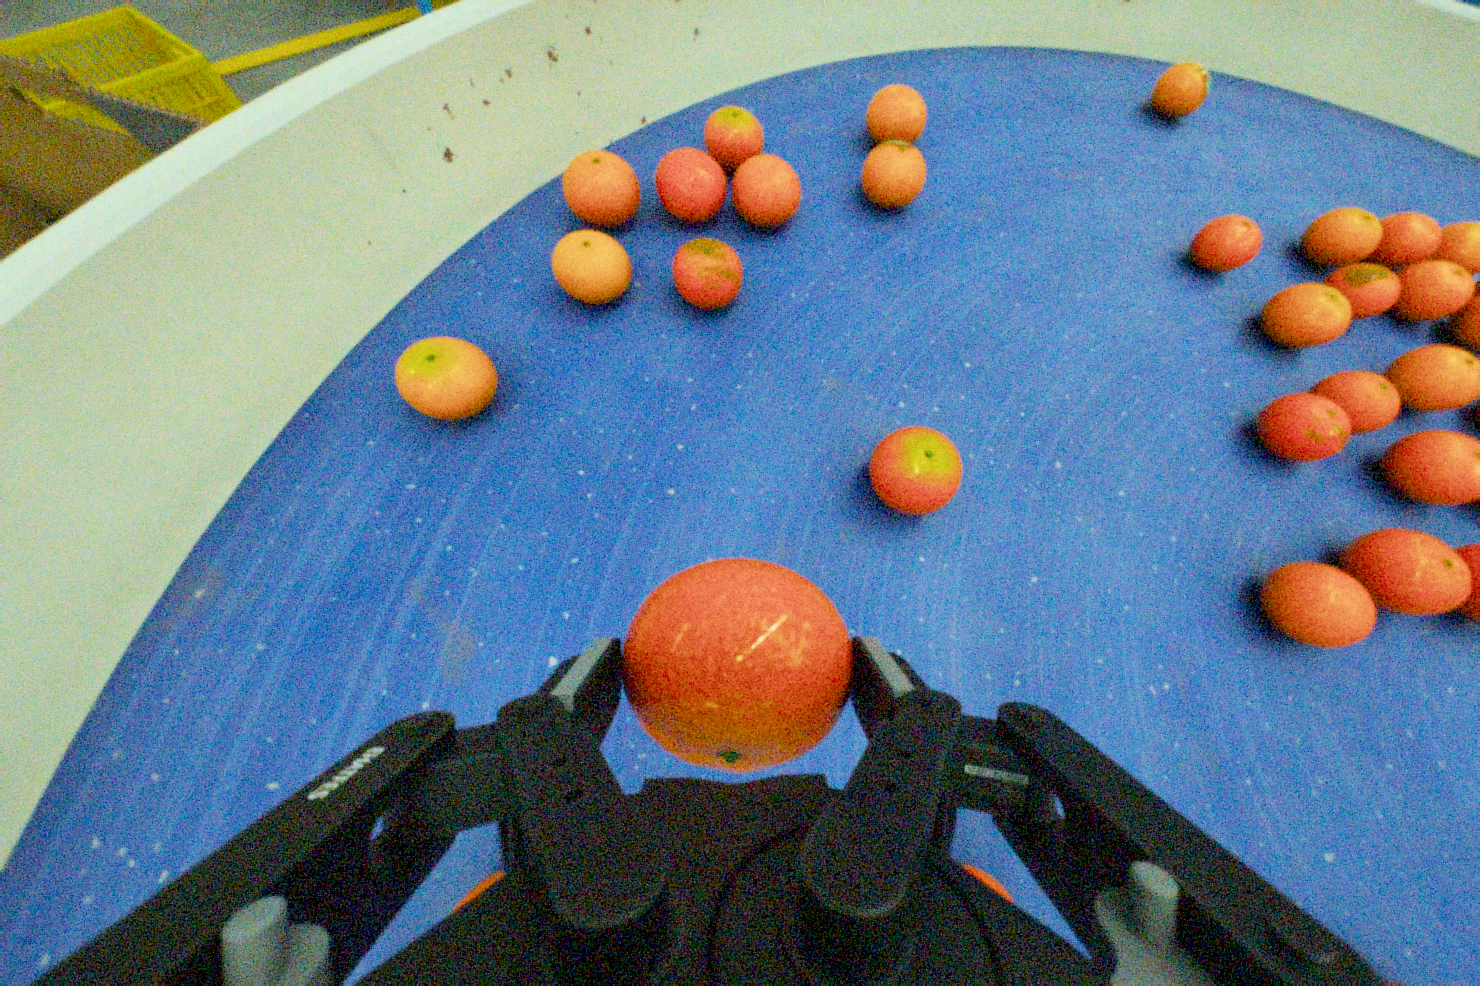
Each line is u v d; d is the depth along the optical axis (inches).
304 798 2.84
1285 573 14.35
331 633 11.82
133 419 11.20
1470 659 15.27
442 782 3.49
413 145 15.30
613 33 18.91
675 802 2.92
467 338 15.80
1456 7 27.13
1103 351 19.04
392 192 15.21
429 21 14.87
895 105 20.99
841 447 15.77
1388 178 27.57
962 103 25.48
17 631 9.84
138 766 10.35
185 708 10.86
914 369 17.51
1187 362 19.35
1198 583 15.24
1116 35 29.45
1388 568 14.39
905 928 2.03
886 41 26.43
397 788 3.09
